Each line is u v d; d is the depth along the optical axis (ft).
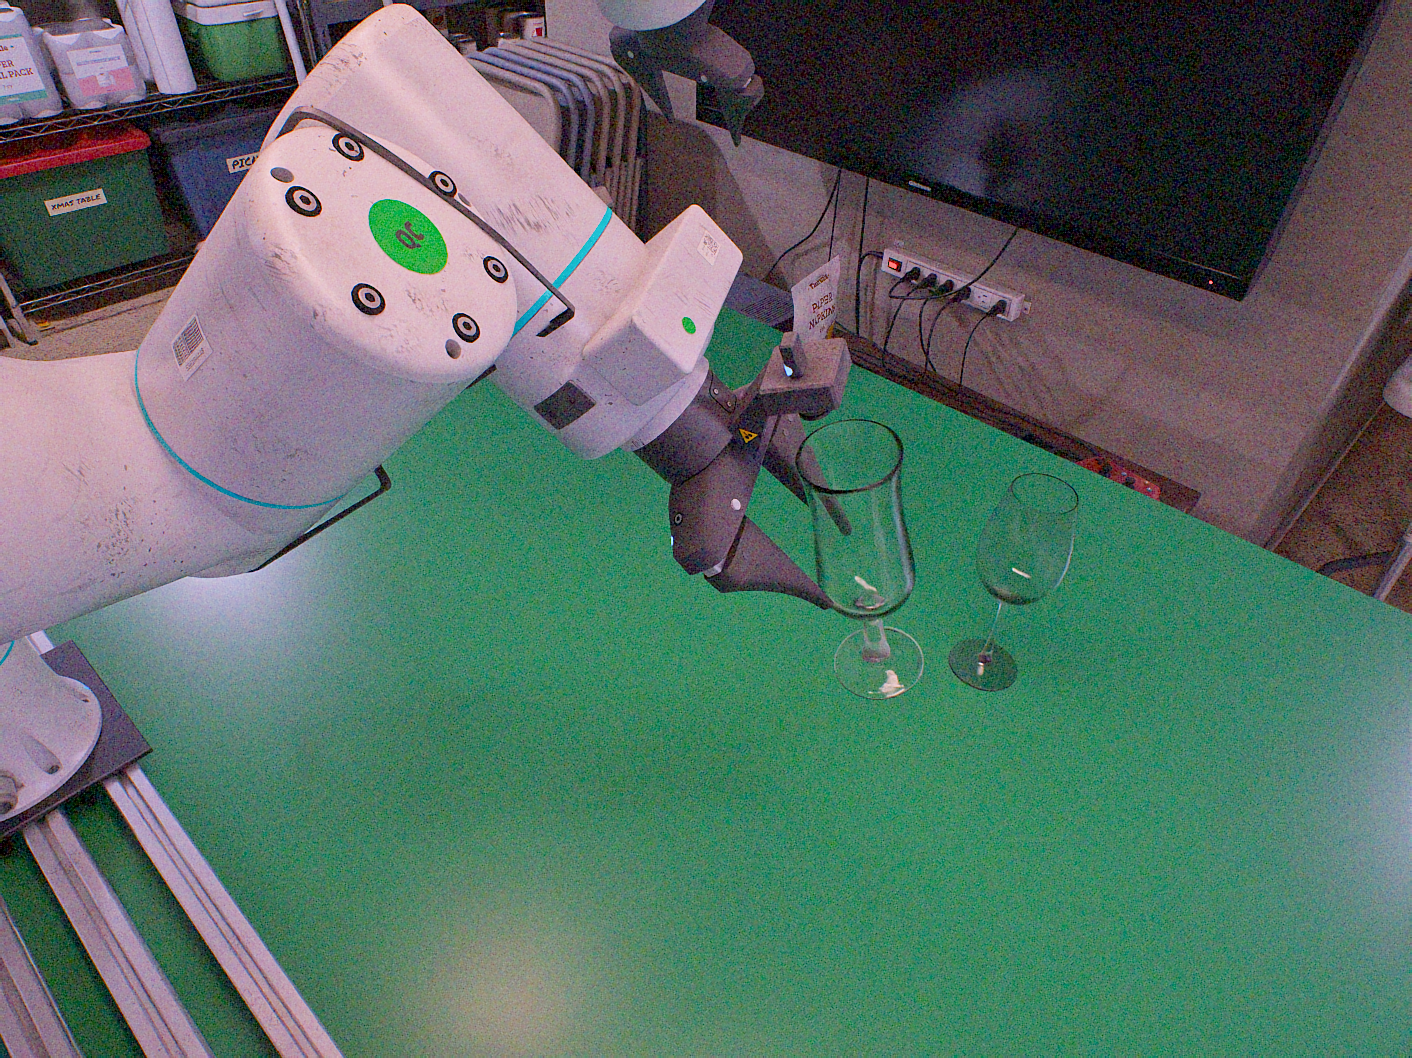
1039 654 3.088
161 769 2.661
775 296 6.629
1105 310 5.475
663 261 1.280
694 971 2.259
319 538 3.444
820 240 6.773
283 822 2.541
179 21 10.060
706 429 1.443
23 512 0.944
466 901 2.381
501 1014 2.172
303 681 2.921
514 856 2.480
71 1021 2.136
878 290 6.606
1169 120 4.174
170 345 1.061
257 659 2.986
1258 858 2.531
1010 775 2.717
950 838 2.554
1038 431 5.745
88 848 2.467
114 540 1.056
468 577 3.303
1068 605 3.270
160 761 2.681
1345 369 4.913
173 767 2.667
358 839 2.507
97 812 2.550
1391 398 5.170
